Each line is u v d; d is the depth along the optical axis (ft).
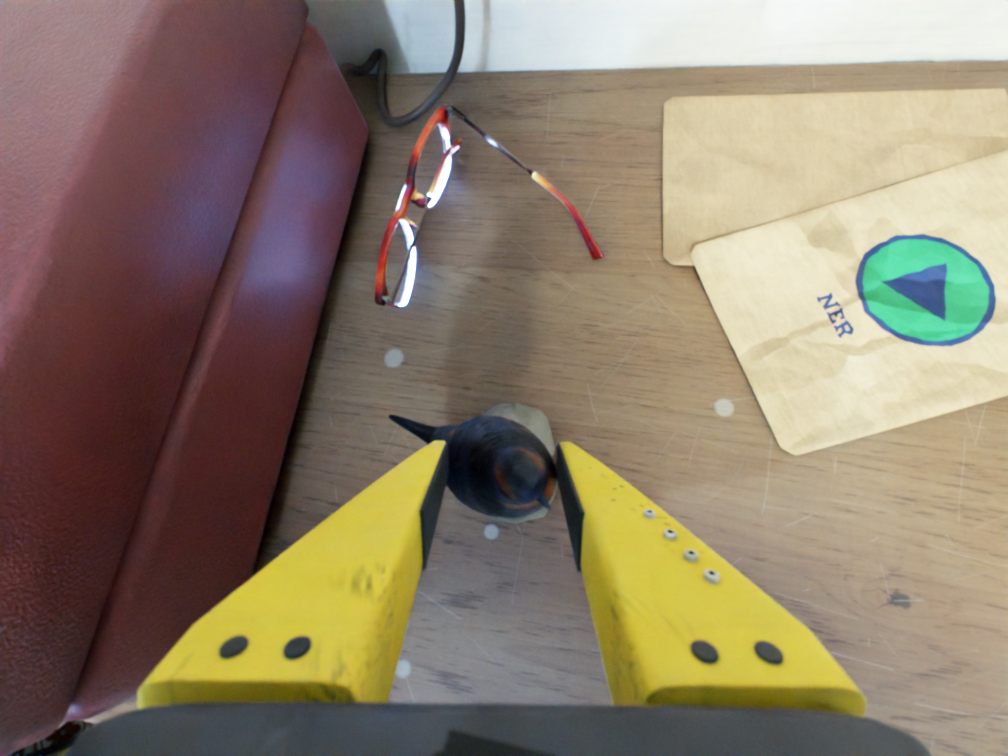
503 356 0.862
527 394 0.834
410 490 0.443
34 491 0.433
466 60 1.165
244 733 0.188
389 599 0.303
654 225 0.905
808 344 0.792
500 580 0.744
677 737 0.187
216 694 0.232
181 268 0.571
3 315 0.406
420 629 0.738
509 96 1.056
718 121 0.955
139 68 0.499
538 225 0.940
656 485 0.758
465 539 0.771
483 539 0.767
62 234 0.439
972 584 0.661
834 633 0.665
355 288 0.951
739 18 0.987
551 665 0.698
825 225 0.846
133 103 0.494
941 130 0.883
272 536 0.815
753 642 0.255
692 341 0.824
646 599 0.289
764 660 0.243
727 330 0.815
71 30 0.519
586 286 0.884
